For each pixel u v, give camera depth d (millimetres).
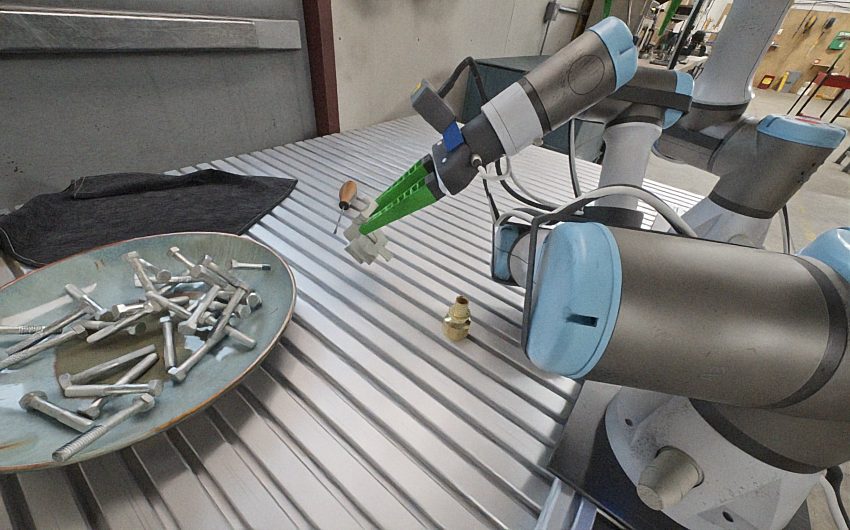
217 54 855
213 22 772
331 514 256
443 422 322
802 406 160
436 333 408
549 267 188
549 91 310
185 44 750
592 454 275
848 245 161
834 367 145
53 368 314
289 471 276
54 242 464
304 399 336
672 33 5089
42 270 359
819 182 3702
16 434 258
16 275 431
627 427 274
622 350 152
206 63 846
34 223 465
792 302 146
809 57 10591
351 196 617
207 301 360
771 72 11215
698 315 146
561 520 242
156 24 699
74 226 496
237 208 580
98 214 526
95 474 262
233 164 731
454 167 337
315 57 1031
